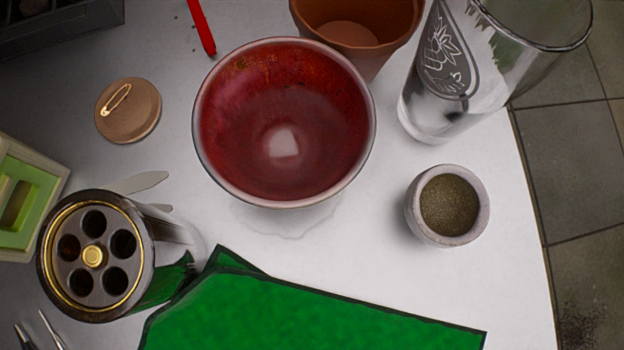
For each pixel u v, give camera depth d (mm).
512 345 290
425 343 284
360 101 244
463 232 275
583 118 1276
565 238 1183
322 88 268
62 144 311
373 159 317
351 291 296
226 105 259
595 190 1221
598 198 1216
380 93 329
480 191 269
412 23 264
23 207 271
